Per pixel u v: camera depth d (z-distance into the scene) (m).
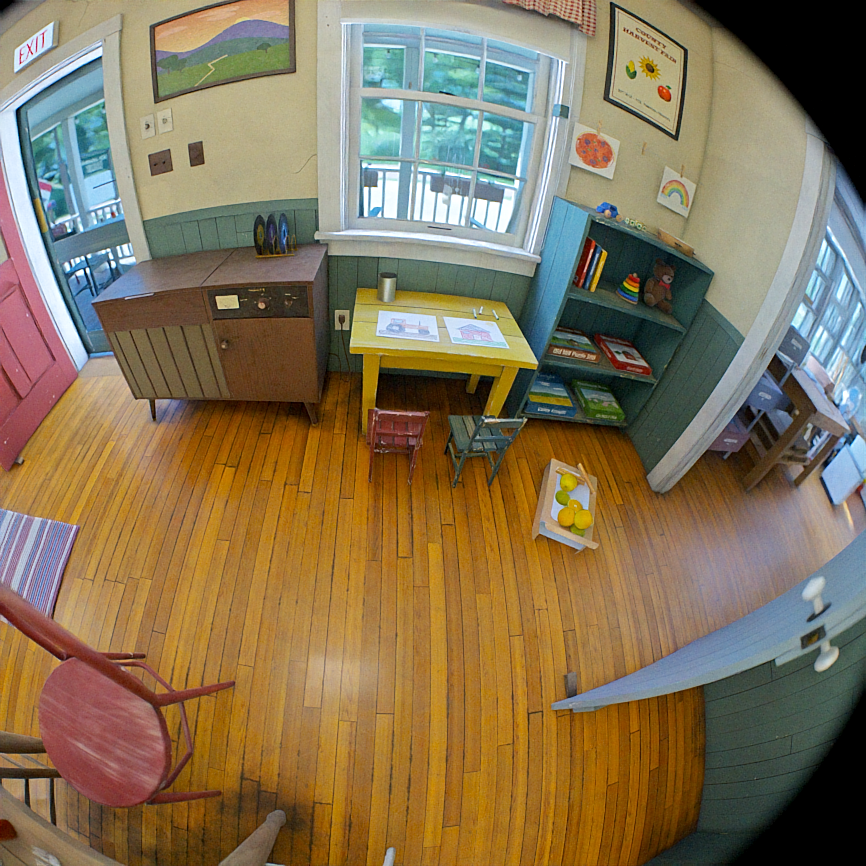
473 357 1.205
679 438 1.239
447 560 1.250
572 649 0.990
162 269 1.256
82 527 1.266
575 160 0.895
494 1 0.395
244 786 0.705
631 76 0.485
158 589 1.132
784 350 0.778
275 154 1.056
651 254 1.137
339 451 1.576
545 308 1.298
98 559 1.179
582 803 0.577
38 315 1.479
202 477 1.470
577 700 0.744
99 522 1.291
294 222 1.302
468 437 1.364
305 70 0.761
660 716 0.726
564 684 0.909
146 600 1.098
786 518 1.200
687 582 1.086
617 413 1.612
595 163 0.877
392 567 1.235
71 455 1.526
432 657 1.019
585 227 0.906
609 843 0.402
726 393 0.913
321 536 1.311
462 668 0.989
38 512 1.287
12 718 0.632
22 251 1.185
